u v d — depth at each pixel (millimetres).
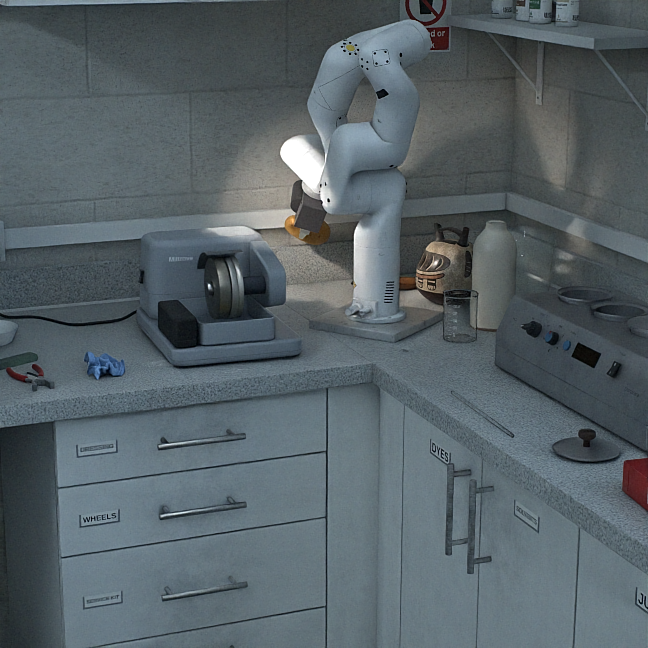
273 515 2977
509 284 3141
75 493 2810
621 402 2508
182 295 3073
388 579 3050
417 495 2881
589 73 3338
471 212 3686
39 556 3026
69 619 2868
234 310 2960
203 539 2932
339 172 3020
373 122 3017
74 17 3214
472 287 3170
